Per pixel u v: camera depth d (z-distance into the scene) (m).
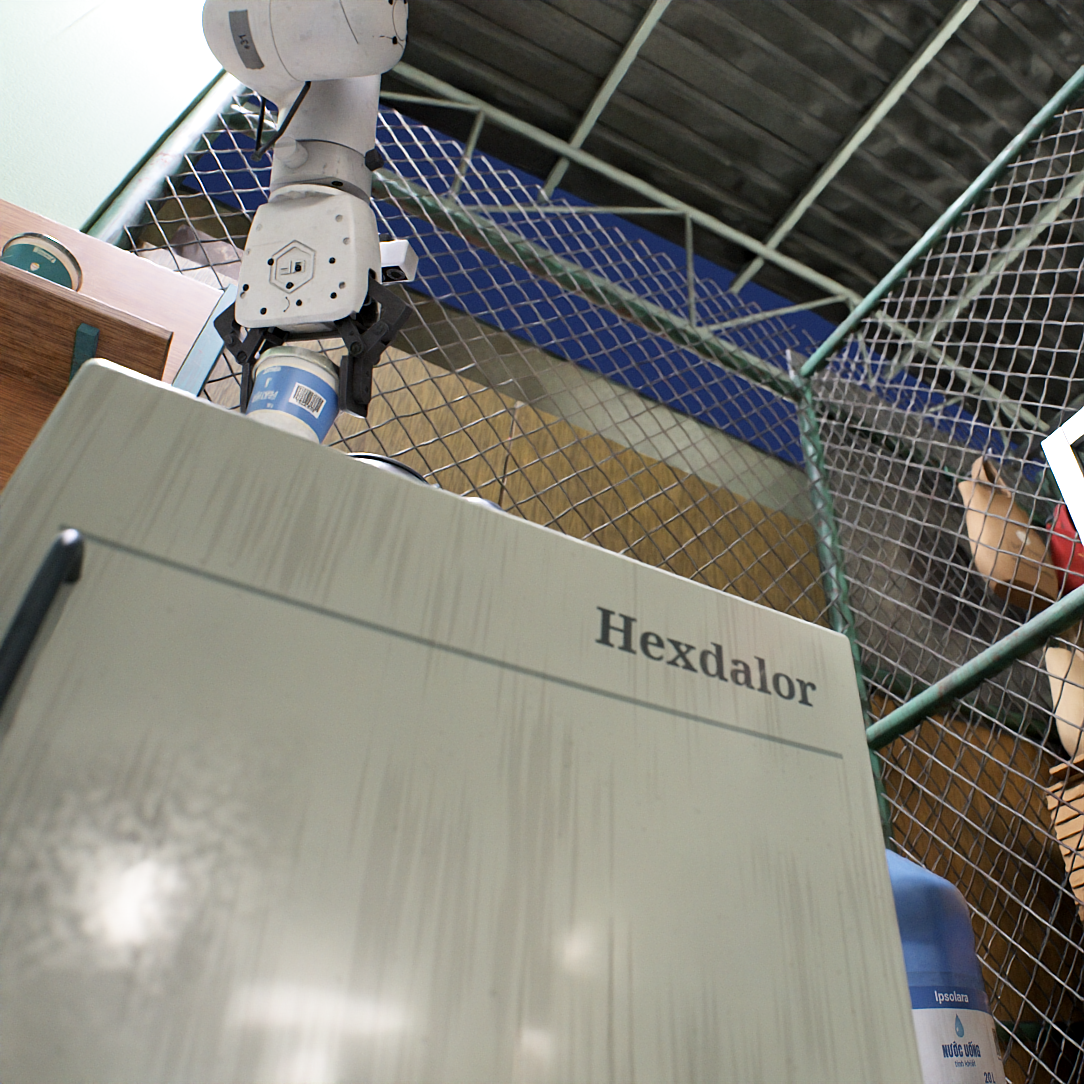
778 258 5.008
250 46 0.561
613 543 1.440
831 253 5.231
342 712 0.364
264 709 0.343
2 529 0.315
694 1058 0.363
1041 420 6.148
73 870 0.268
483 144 4.305
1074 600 1.198
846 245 5.173
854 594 1.790
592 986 0.357
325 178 0.625
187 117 1.346
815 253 5.182
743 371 1.963
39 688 0.293
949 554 2.127
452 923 0.339
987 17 4.199
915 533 1.947
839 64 4.287
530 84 4.104
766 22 4.062
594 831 0.403
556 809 0.398
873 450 2.207
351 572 0.406
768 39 4.142
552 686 0.438
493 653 0.428
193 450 0.390
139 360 0.894
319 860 0.322
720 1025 0.380
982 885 1.477
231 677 0.342
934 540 2.123
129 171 1.195
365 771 0.355
